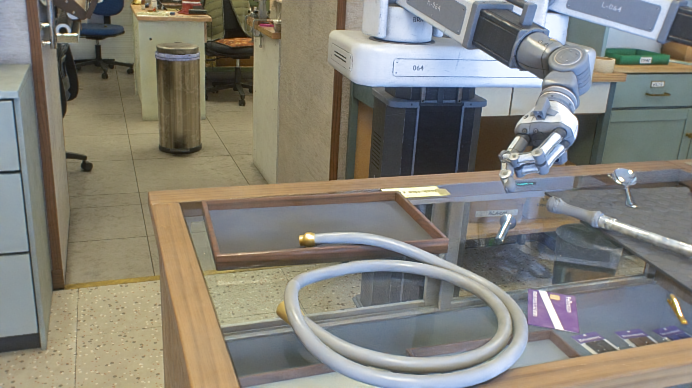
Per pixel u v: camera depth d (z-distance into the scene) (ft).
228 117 17.432
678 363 2.218
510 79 5.007
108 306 8.228
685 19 4.577
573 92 3.507
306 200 3.315
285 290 2.314
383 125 5.876
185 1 16.684
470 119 5.894
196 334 2.218
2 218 6.626
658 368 2.187
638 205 3.607
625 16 4.765
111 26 21.677
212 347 2.152
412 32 4.811
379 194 3.419
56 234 8.325
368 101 8.417
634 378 2.158
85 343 7.458
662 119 9.642
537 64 3.761
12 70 7.183
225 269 2.653
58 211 8.456
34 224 6.929
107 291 8.573
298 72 10.428
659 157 9.885
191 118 14.096
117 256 9.523
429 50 4.778
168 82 13.719
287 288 2.316
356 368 2.001
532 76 5.040
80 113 16.961
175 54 14.342
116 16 23.099
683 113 9.737
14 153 6.464
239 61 21.117
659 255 2.996
